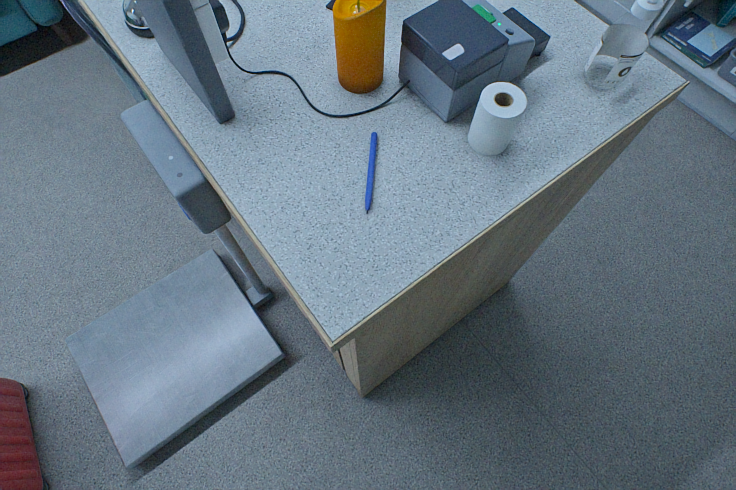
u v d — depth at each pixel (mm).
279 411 1386
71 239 1632
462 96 658
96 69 1971
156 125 783
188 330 1411
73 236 1637
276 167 664
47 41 2038
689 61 1754
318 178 655
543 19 790
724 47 1722
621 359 1450
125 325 1418
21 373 1438
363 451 1339
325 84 730
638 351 1460
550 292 1543
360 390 1203
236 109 709
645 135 1817
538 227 957
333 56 756
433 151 675
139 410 1314
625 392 1408
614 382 1420
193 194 746
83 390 1415
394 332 808
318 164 666
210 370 1360
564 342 1472
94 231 1645
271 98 718
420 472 1316
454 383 1419
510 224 714
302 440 1352
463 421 1373
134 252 1610
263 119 701
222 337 1401
